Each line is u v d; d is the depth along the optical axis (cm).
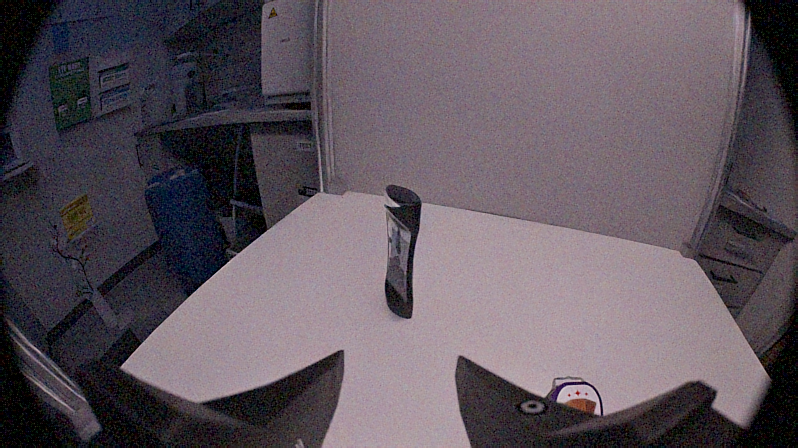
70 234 64.3
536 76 35.6
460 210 50.2
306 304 28.8
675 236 36.0
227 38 123.4
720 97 18.8
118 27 62.6
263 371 20.5
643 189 36.1
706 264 39.6
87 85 59.4
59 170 55.4
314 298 29.8
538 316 27.3
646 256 36.0
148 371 16.0
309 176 74.2
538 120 38.9
